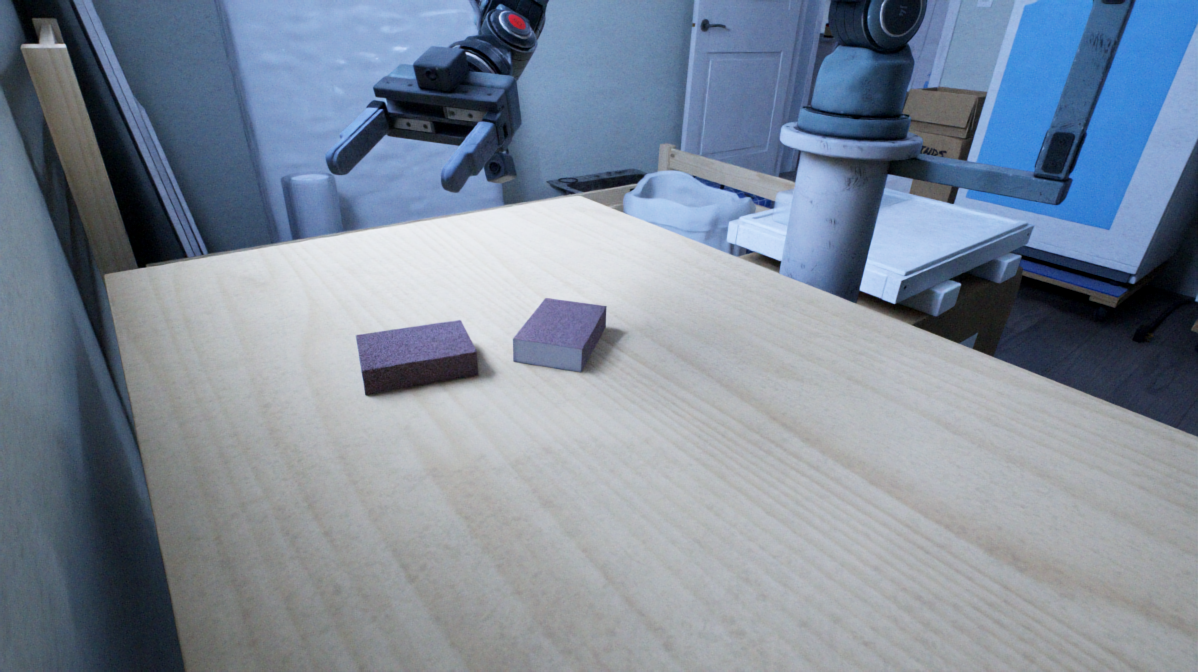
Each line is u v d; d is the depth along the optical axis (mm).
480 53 540
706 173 2734
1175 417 1910
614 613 357
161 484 437
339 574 374
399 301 719
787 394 573
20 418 352
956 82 3327
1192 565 407
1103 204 2368
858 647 344
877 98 750
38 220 706
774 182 2444
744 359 629
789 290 793
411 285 761
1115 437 532
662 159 2930
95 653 349
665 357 626
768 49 3855
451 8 2468
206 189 2441
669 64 3654
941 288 1395
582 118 3416
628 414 535
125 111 1694
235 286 738
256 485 439
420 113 524
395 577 374
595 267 838
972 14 3189
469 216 1019
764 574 387
